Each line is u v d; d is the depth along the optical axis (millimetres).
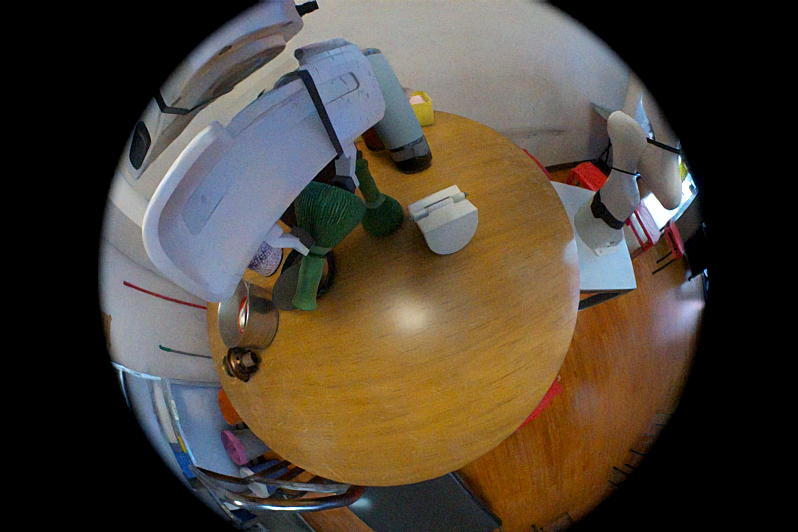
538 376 180
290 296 267
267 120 59
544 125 711
